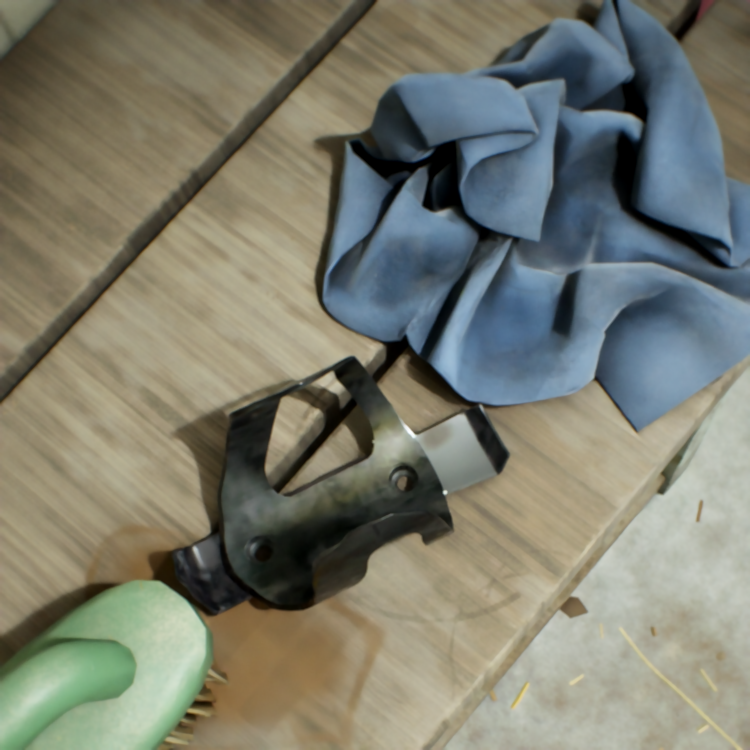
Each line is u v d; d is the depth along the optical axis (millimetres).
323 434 463
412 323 438
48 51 496
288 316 456
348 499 427
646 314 437
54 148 484
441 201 446
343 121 475
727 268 435
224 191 472
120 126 484
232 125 480
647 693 862
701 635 869
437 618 422
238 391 451
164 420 450
